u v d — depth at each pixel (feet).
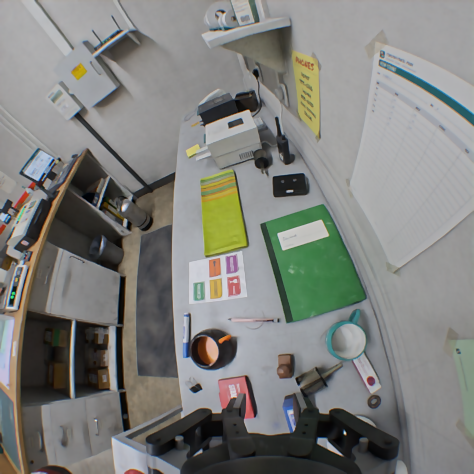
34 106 2.975
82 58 2.442
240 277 1.769
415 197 0.593
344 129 0.988
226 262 1.881
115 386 3.708
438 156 0.403
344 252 1.485
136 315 4.857
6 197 4.984
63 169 4.355
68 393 2.610
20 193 5.165
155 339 4.352
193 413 0.327
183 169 2.866
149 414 3.463
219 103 2.649
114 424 3.004
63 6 1.363
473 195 0.308
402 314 0.854
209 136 2.210
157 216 6.372
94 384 3.496
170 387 3.687
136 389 3.866
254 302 1.629
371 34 0.391
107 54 2.649
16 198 5.267
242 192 2.231
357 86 0.665
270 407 1.183
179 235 2.260
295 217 1.787
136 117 4.480
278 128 1.859
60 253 3.513
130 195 7.054
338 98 0.882
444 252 0.488
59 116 3.580
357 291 1.315
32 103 2.877
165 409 3.447
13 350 1.894
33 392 2.200
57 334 3.053
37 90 2.675
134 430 1.707
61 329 3.480
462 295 0.404
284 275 1.583
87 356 4.390
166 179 6.853
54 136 4.011
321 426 0.281
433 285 0.573
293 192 1.913
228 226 2.027
